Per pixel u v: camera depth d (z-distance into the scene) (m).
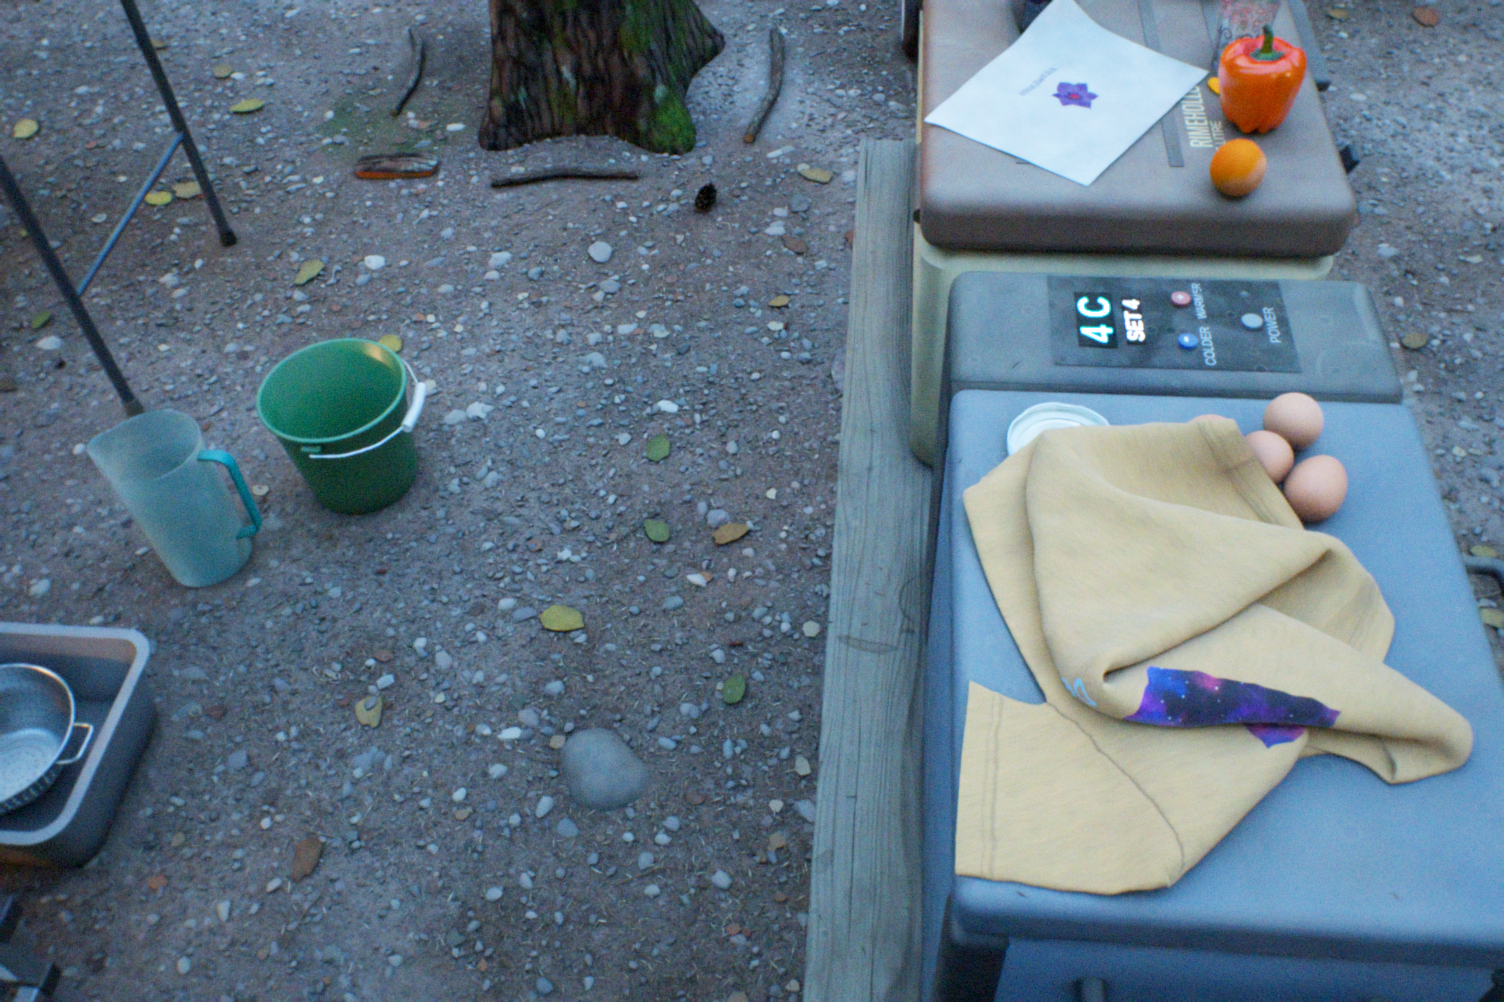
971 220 1.304
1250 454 0.957
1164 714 0.834
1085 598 0.902
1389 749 0.845
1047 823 0.825
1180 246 1.306
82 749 1.723
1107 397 1.074
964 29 1.492
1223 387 1.082
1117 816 0.823
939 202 1.299
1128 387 1.089
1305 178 1.287
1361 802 0.831
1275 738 0.836
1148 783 0.828
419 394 2.049
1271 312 1.131
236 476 1.913
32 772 1.808
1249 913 0.788
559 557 2.048
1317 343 1.105
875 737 1.360
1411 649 0.904
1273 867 0.805
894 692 1.395
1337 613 0.901
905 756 1.344
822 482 2.135
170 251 2.597
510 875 1.707
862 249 1.881
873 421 1.657
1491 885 0.792
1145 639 0.857
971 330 1.133
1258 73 1.273
